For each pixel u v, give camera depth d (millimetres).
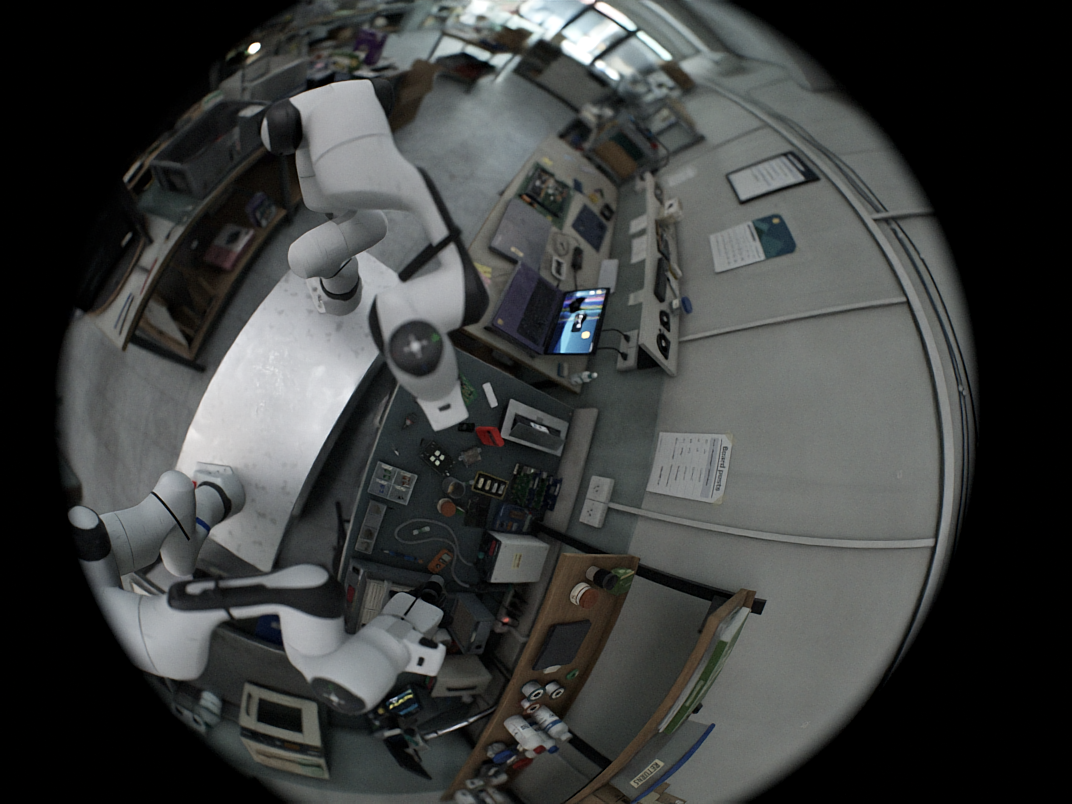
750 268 649
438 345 307
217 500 405
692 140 990
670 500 680
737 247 703
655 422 830
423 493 798
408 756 285
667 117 1377
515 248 1028
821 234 389
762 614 326
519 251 1037
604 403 1061
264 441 614
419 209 279
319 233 410
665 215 866
